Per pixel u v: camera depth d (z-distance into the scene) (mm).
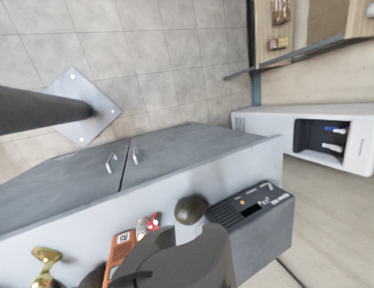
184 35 1086
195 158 441
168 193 339
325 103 930
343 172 824
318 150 857
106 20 890
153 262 84
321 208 633
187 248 96
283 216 370
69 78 880
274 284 425
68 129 939
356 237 500
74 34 850
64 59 859
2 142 842
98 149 840
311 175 852
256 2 816
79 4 827
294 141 868
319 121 810
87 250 297
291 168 957
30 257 259
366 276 404
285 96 1161
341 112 680
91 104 955
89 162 621
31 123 434
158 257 89
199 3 1072
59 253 273
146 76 1053
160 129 1094
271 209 345
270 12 862
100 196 337
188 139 666
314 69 933
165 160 473
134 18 942
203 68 1206
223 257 88
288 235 407
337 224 554
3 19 734
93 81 939
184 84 1176
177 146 595
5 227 294
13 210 354
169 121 1203
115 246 282
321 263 451
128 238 297
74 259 291
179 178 341
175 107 1194
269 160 455
